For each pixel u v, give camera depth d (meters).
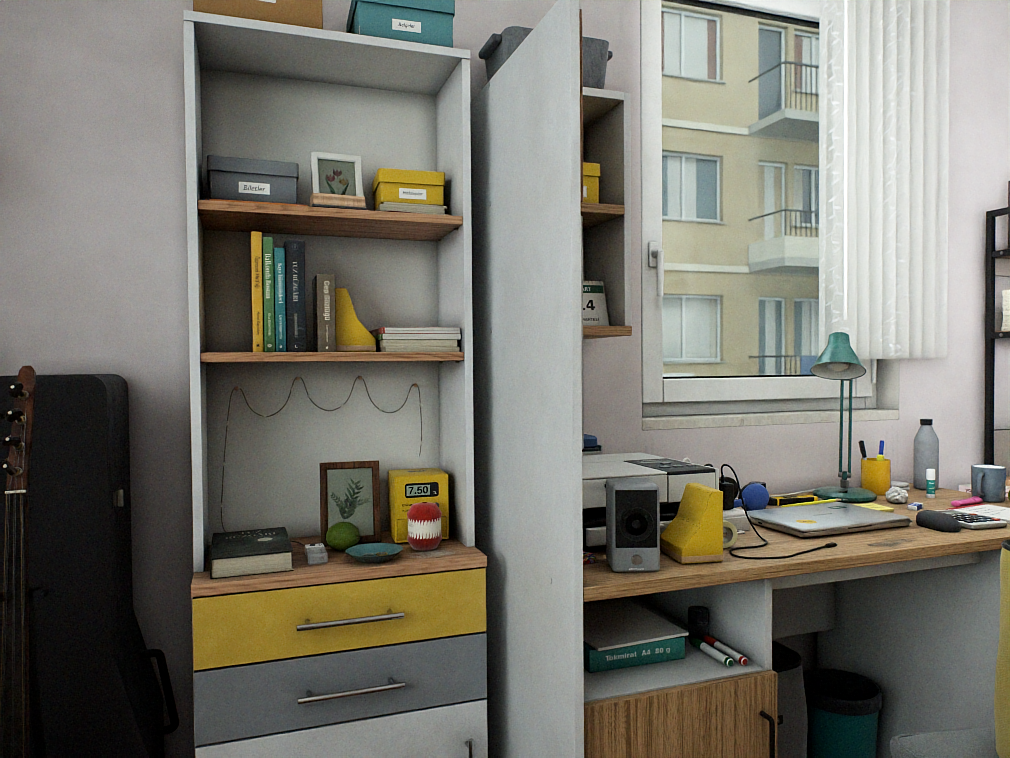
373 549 1.539
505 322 1.552
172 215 1.607
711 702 1.373
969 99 2.392
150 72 1.587
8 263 1.506
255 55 1.538
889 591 1.949
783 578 1.519
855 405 2.366
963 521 1.692
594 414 1.960
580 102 1.255
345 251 1.713
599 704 1.297
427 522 1.530
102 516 1.311
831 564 1.434
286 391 1.675
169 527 1.617
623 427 1.990
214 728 1.343
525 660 1.473
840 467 2.093
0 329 1.504
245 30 1.424
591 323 1.754
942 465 2.384
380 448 1.749
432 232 1.663
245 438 1.647
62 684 1.294
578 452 1.247
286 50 1.515
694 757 1.363
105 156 1.562
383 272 1.743
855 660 2.062
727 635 1.544
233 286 1.632
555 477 1.314
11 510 1.136
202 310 1.515
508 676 1.571
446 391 1.725
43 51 1.520
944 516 1.663
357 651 1.427
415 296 1.770
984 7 2.406
